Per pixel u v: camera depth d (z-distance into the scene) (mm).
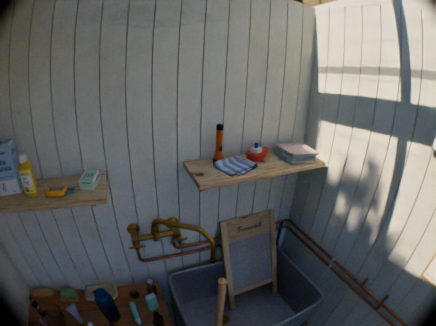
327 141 1055
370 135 829
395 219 721
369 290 807
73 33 618
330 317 1024
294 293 1158
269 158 1050
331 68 958
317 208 1153
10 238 723
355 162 911
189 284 1167
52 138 714
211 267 1189
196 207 1083
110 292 1012
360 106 850
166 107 866
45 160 725
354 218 927
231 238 1176
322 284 1111
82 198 661
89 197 672
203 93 905
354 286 897
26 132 655
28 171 582
